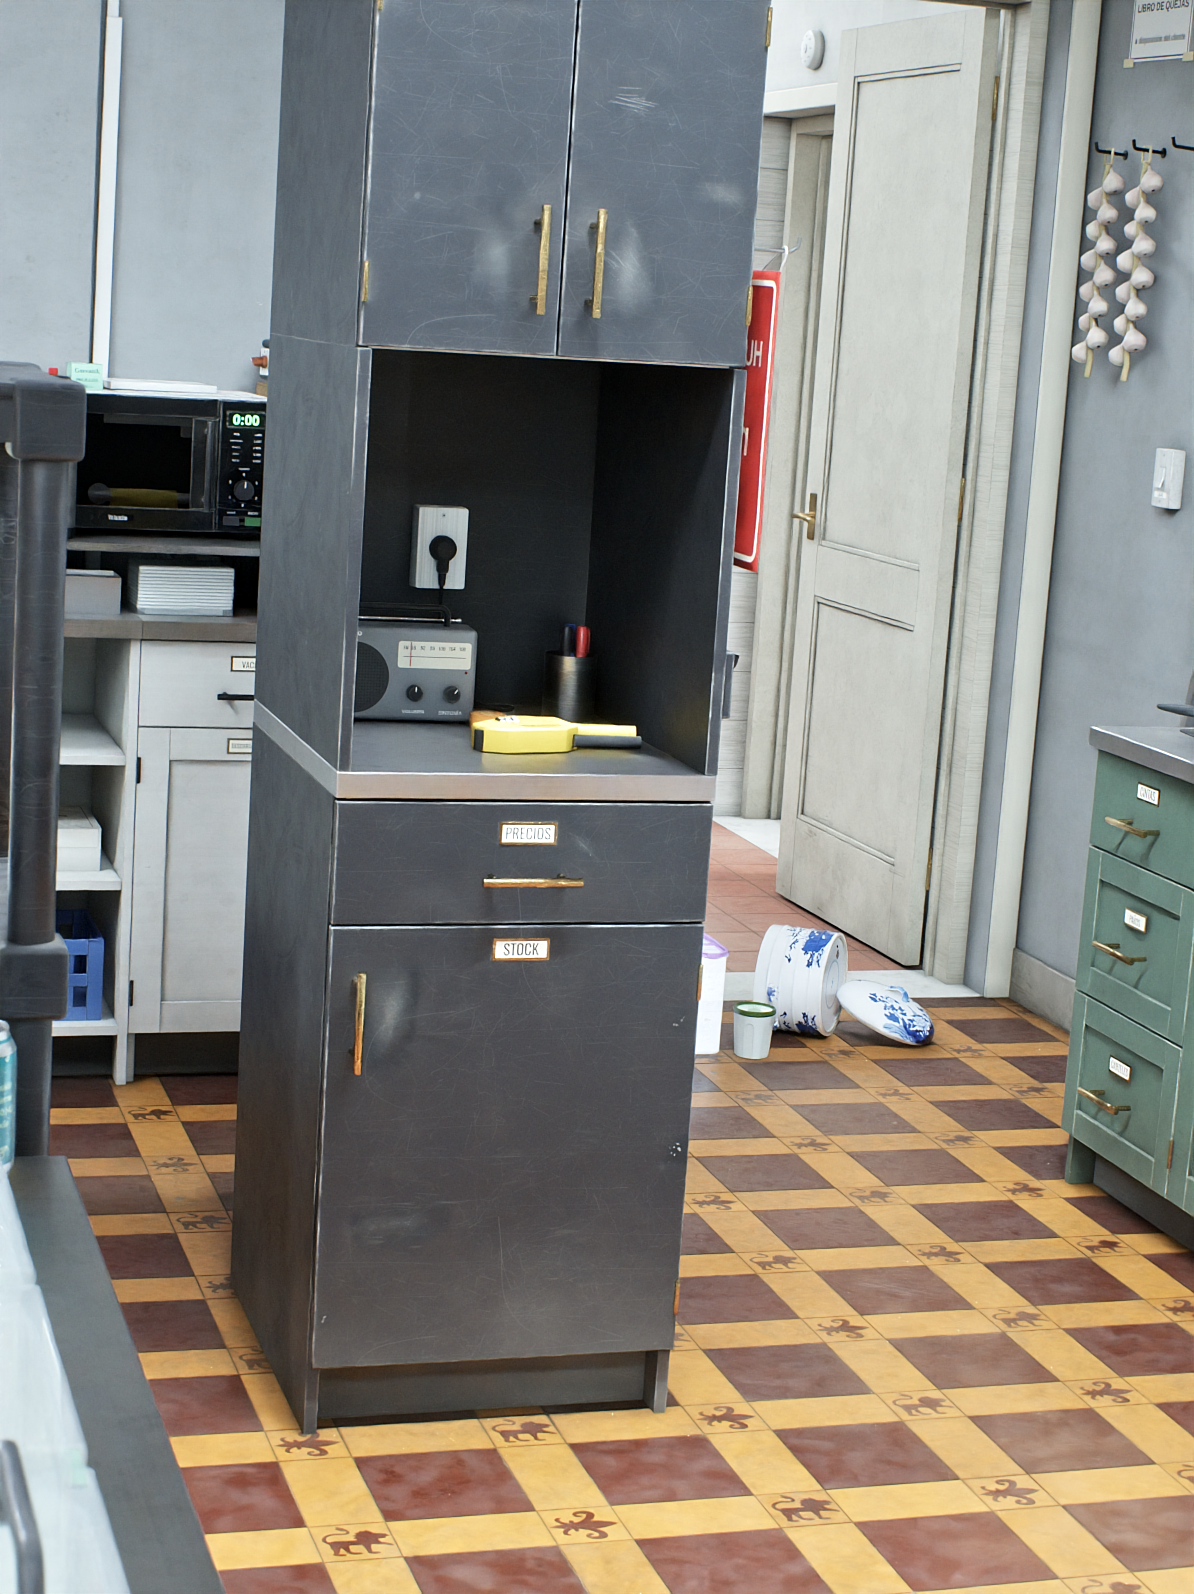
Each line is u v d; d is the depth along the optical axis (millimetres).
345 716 3532
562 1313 3785
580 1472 3668
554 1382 3880
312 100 3732
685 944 3733
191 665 5158
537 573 4180
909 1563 3459
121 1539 1516
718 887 7422
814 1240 4649
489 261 3472
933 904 6541
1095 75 6047
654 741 3897
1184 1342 4283
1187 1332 4327
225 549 5149
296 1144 3783
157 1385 3861
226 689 5186
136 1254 4371
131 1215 4549
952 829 6471
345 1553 3386
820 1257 4568
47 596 2113
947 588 6462
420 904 3610
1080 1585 3426
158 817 5195
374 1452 3688
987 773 6396
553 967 3683
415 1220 3695
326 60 3646
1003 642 6319
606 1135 3753
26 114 5370
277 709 3934
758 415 3697
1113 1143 4840
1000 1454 3813
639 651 3964
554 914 3668
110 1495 1570
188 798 5213
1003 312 6225
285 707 3877
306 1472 3611
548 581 4188
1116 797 4840
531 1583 3340
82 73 5386
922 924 6908
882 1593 3372
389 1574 3339
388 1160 3667
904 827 6617
